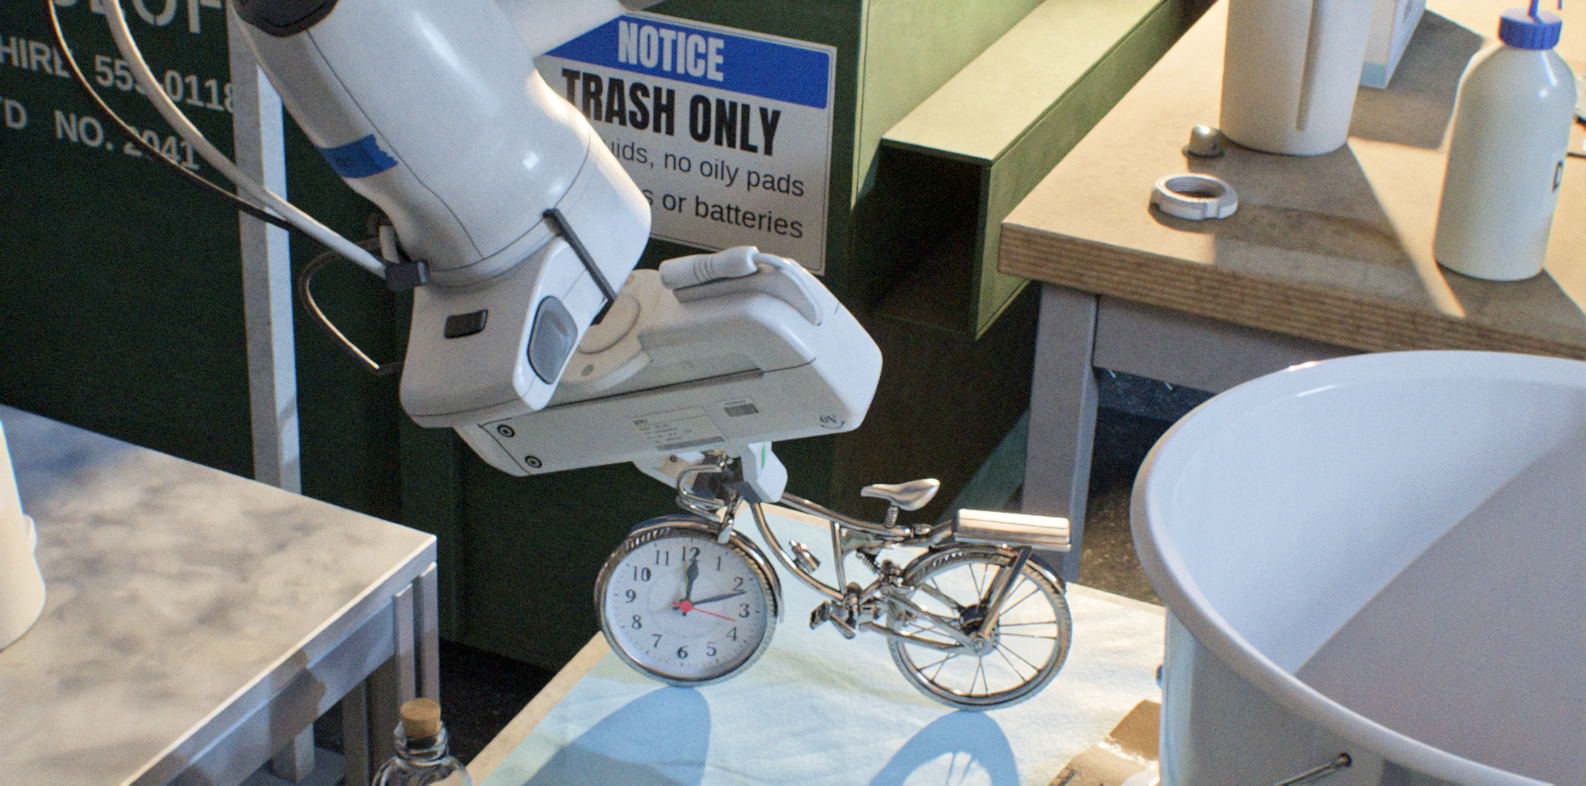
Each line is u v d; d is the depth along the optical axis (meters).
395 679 1.318
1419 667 0.896
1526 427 0.858
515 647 2.370
